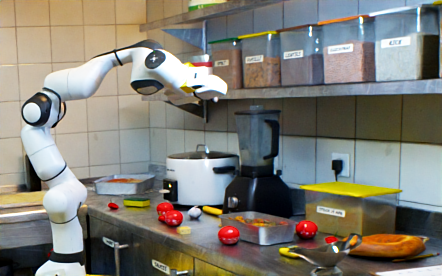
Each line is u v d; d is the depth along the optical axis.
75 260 2.348
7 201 3.149
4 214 2.947
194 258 2.184
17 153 3.653
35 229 3.014
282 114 2.731
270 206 2.421
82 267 2.377
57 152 2.344
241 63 2.625
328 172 2.510
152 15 3.710
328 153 2.500
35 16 3.578
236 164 2.799
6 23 3.535
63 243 2.342
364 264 1.817
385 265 1.795
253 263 1.890
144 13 3.769
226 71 2.669
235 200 2.462
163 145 3.737
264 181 2.426
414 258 1.838
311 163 2.594
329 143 2.490
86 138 3.766
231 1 2.494
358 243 1.745
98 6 3.679
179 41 3.458
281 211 2.437
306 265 1.839
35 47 3.602
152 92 2.125
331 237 2.049
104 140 3.801
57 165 2.325
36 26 3.587
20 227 2.991
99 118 3.773
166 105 3.658
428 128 2.072
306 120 2.597
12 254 3.705
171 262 2.340
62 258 2.347
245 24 2.909
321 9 2.461
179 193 2.823
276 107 2.763
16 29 3.556
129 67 3.787
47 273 2.381
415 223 2.131
